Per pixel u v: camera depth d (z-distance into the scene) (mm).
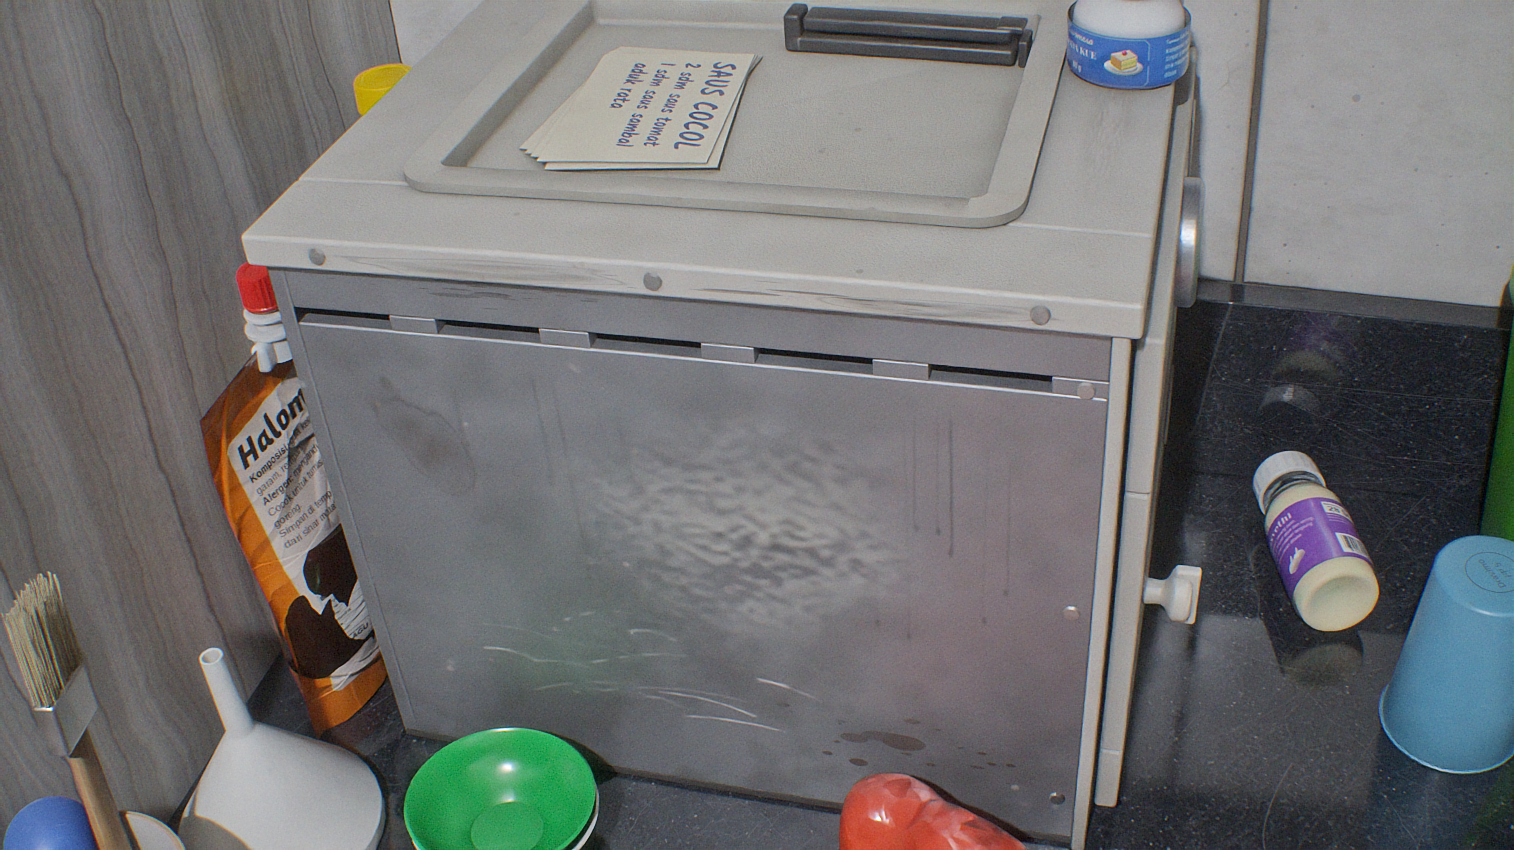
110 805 615
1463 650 666
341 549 739
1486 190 761
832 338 561
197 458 737
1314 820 688
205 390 738
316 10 791
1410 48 729
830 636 651
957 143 630
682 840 710
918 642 640
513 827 703
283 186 784
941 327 545
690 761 725
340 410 648
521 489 647
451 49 725
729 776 724
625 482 629
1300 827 686
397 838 720
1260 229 811
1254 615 795
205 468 744
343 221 598
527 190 597
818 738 692
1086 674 627
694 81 685
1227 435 868
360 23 836
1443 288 801
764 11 732
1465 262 788
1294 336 819
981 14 705
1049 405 553
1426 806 687
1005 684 642
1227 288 828
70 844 602
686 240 565
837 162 624
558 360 600
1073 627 613
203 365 734
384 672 801
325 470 673
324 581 737
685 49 724
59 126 612
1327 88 754
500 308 592
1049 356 541
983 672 641
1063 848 690
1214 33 754
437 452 647
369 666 786
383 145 649
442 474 654
